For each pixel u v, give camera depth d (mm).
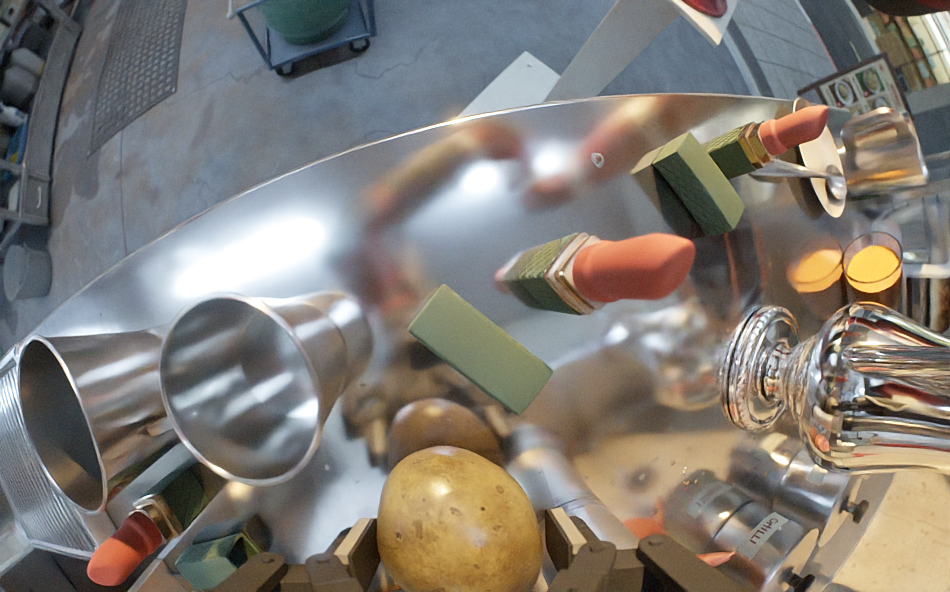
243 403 127
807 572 174
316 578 68
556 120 169
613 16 482
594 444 175
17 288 459
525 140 166
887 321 91
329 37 836
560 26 1085
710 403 191
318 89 933
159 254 131
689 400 187
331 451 150
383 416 155
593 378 174
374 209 153
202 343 105
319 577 69
